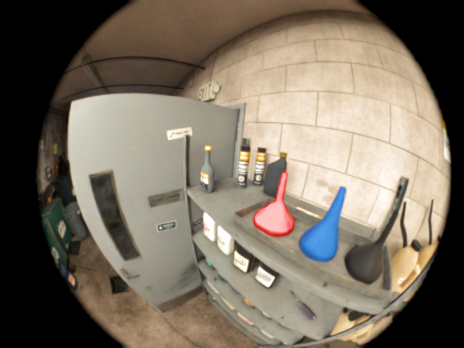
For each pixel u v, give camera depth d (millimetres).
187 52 988
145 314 548
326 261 253
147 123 479
